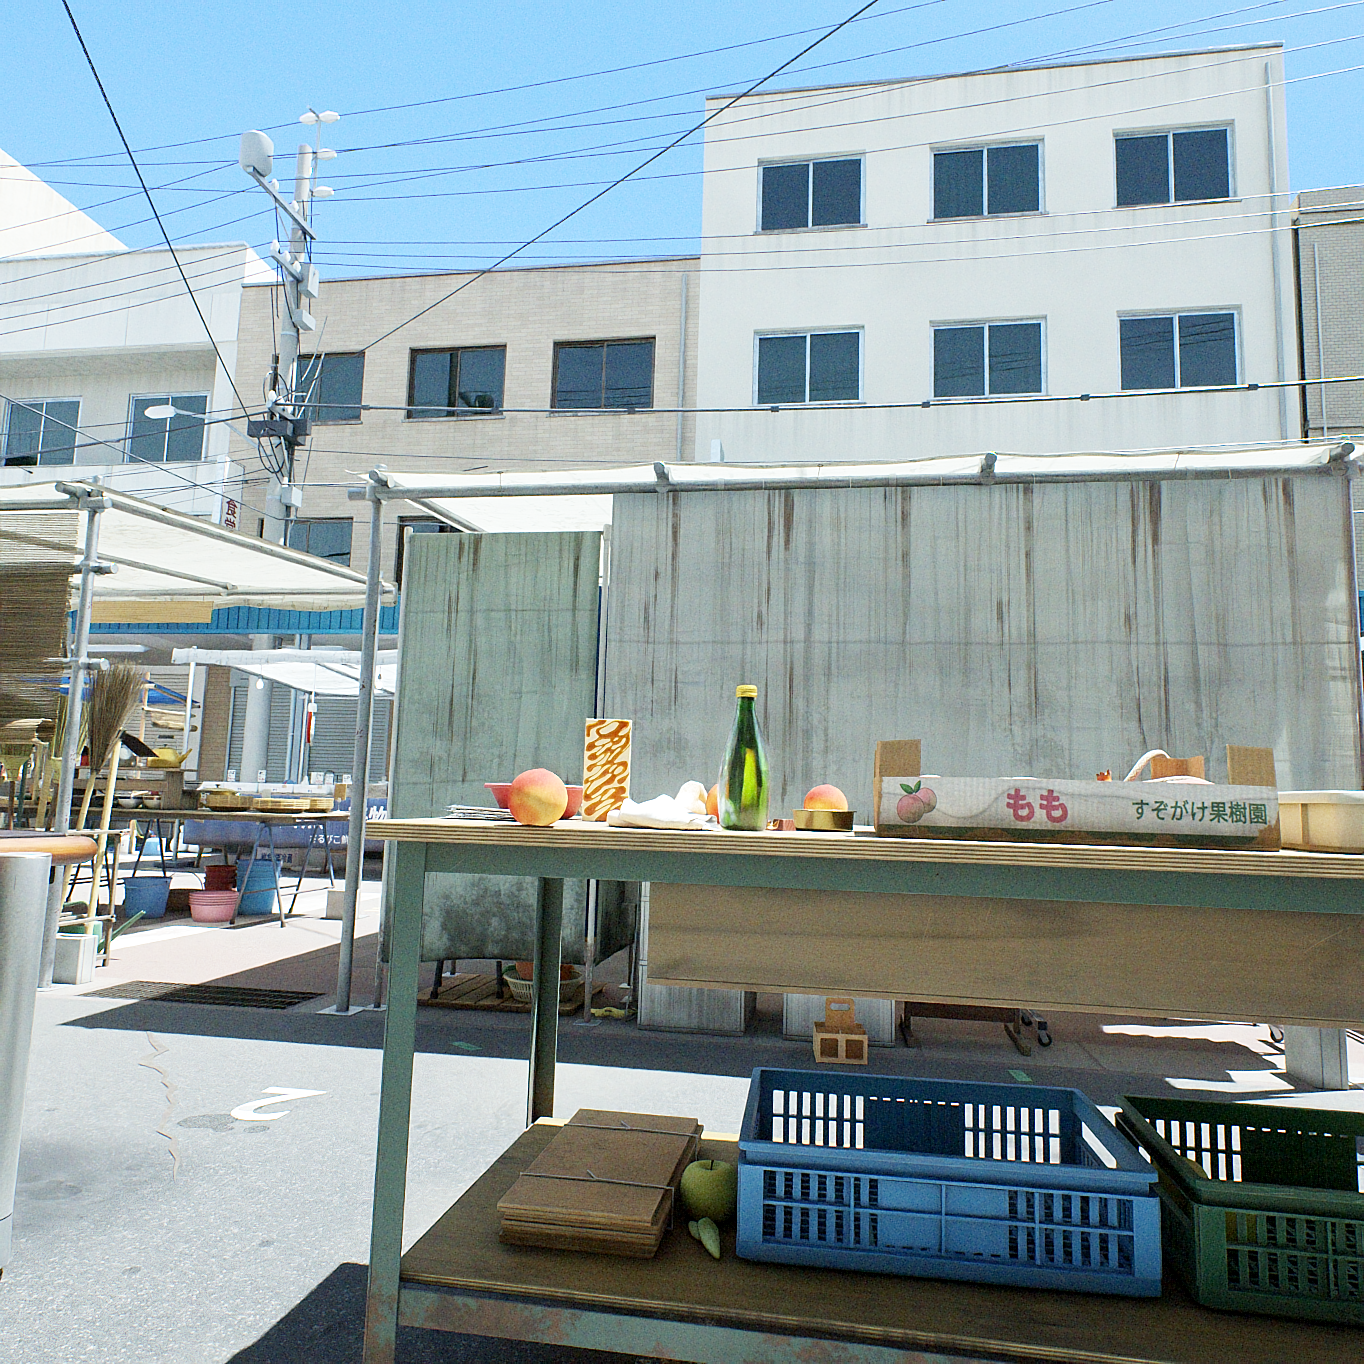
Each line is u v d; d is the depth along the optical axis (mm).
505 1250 1261
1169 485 3348
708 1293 1167
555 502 4162
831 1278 1213
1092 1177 1199
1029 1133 1539
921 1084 1568
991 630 3392
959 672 3389
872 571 3472
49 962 3954
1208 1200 1179
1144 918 1112
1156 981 1102
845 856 1127
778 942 1176
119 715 4397
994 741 3340
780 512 3563
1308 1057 3095
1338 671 3197
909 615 3449
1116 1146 1322
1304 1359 1066
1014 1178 1220
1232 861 1059
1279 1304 1144
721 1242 1302
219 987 4073
